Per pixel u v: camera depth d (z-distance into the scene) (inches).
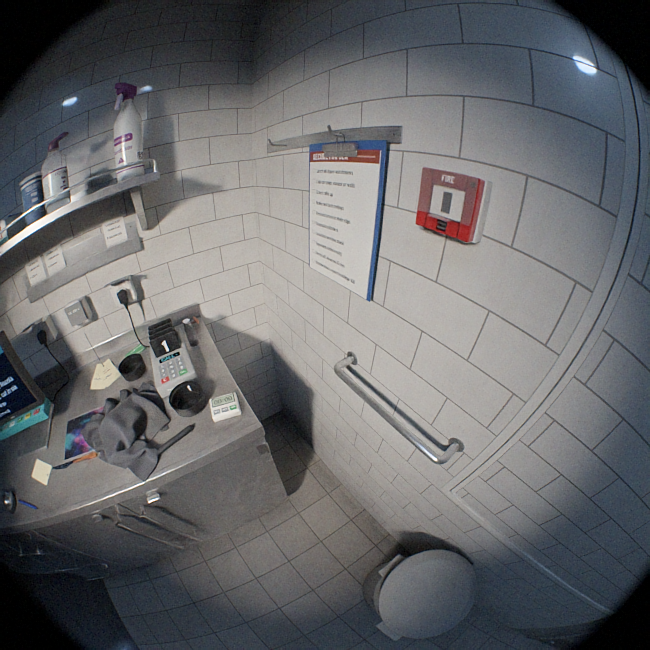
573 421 9.27
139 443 17.91
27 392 12.65
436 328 16.87
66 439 16.09
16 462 9.68
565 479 9.73
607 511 5.78
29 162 7.59
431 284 15.89
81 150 13.09
